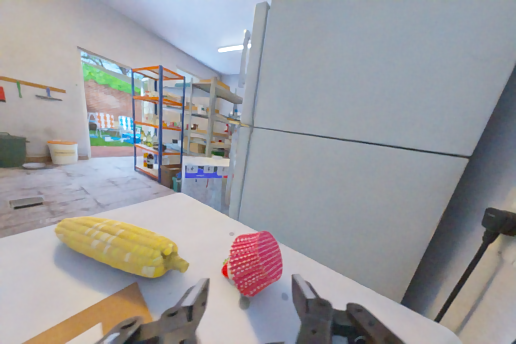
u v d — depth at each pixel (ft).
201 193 3.718
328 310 0.267
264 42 1.554
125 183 7.281
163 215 0.963
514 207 0.785
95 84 20.551
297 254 0.826
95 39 8.753
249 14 7.724
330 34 1.234
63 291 0.487
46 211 4.566
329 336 0.201
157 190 7.134
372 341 0.214
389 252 1.218
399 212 1.156
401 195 1.138
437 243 1.250
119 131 20.239
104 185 6.739
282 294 0.598
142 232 0.601
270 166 1.651
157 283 0.559
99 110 21.468
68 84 8.327
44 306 0.444
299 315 0.342
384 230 1.217
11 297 0.451
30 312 0.427
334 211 1.385
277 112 1.537
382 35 1.082
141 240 0.562
